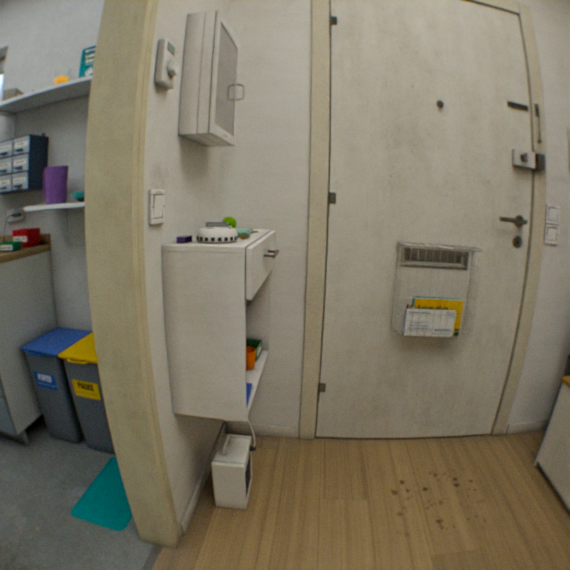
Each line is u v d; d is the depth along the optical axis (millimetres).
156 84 814
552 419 1271
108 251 801
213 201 1433
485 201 1410
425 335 1468
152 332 929
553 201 1367
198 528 1124
